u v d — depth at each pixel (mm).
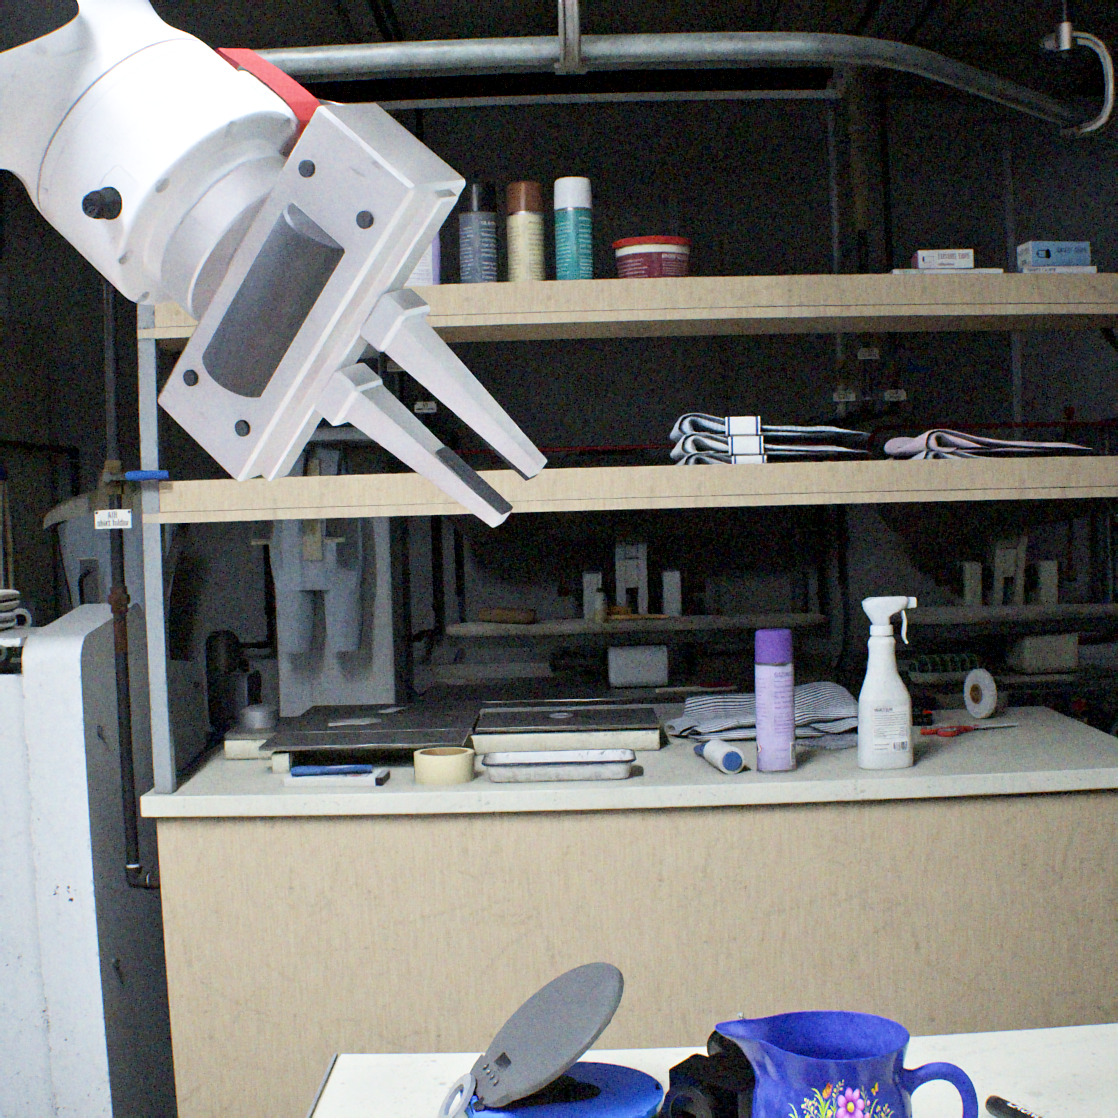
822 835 2524
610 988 1106
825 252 5538
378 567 5044
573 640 4661
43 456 5266
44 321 5567
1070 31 2172
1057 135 5514
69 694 2492
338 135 504
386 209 503
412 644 5605
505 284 2490
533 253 2597
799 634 4678
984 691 3094
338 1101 1172
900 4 4393
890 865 2526
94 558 4546
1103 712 4437
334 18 4424
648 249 2553
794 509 4922
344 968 2539
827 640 5594
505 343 5560
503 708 4487
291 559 4697
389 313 523
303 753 2860
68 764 2496
